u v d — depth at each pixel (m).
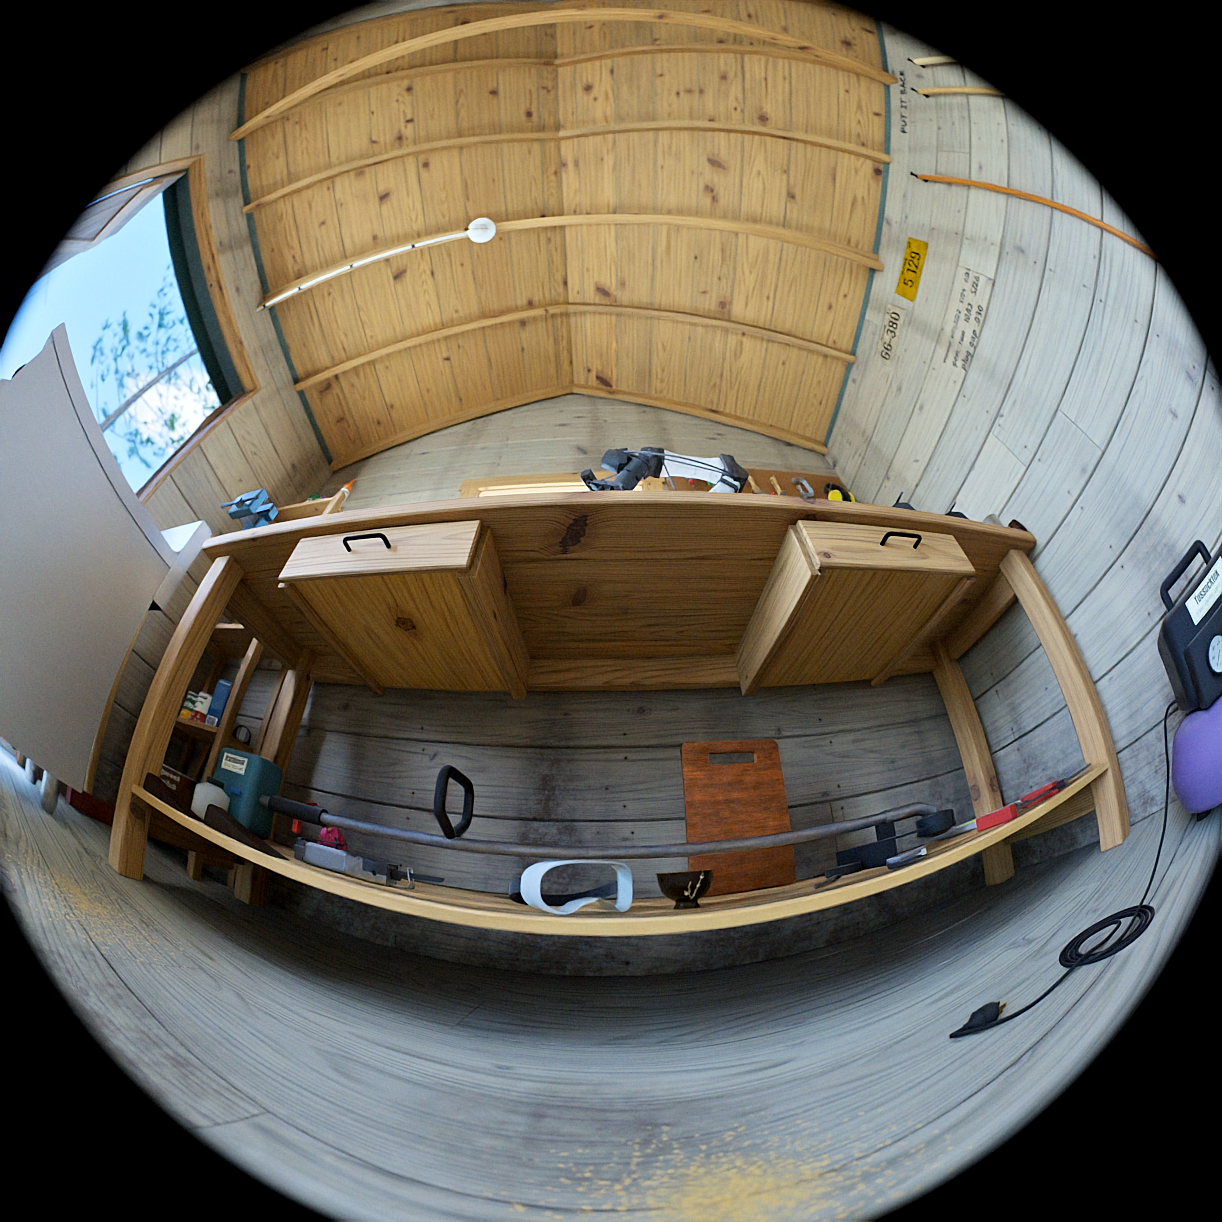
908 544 0.684
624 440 2.058
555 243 1.658
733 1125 0.130
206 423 1.089
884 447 1.453
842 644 0.887
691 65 0.501
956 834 0.593
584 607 0.962
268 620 0.956
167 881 0.416
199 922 0.333
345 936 0.708
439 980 0.564
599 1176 0.076
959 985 0.230
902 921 0.700
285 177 0.623
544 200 1.410
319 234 1.020
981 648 0.975
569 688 1.105
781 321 1.598
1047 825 0.507
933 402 1.064
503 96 0.739
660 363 2.115
